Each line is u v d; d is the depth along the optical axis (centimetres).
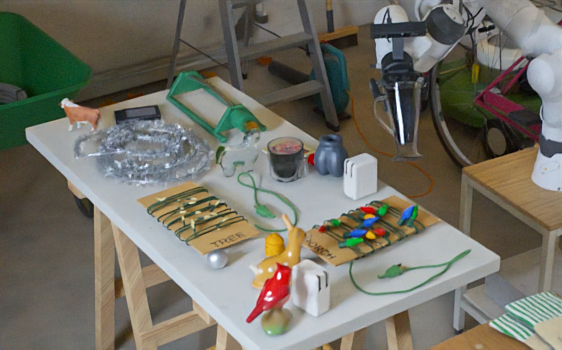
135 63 509.3
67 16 481.4
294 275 226.7
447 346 217.7
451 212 408.8
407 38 261.0
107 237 308.1
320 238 248.4
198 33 521.8
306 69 526.8
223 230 252.2
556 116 297.6
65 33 484.0
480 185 313.0
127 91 508.9
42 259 386.4
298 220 260.5
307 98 498.2
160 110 314.6
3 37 432.5
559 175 304.5
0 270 380.9
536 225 294.9
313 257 246.5
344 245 243.3
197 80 313.9
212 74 523.1
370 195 270.1
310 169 282.2
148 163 286.8
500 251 385.2
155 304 361.6
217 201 259.2
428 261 244.2
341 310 228.8
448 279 238.3
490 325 221.8
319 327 223.9
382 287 235.8
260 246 250.9
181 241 253.4
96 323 331.1
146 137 295.9
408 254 246.8
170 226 254.1
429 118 478.0
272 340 220.5
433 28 267.0
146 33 506.3
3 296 367.2
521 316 220.7
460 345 217.9
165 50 515.4
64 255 388.4
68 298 365.5
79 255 388.2
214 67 531.1
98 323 329.4
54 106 377.2
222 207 261.2
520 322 221.2
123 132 296.9
